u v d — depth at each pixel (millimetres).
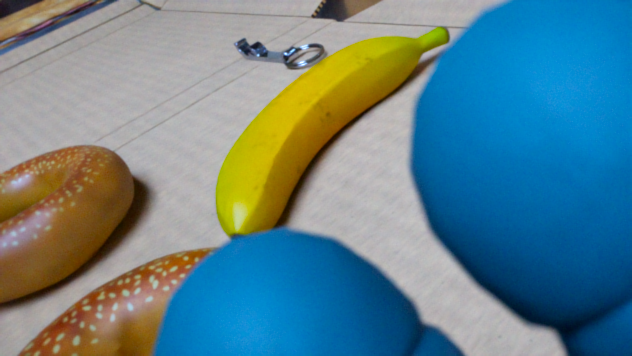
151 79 475
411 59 300
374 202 227
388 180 237
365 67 283
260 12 542
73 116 458
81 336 163
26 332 229
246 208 215
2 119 521
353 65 281
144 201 292
